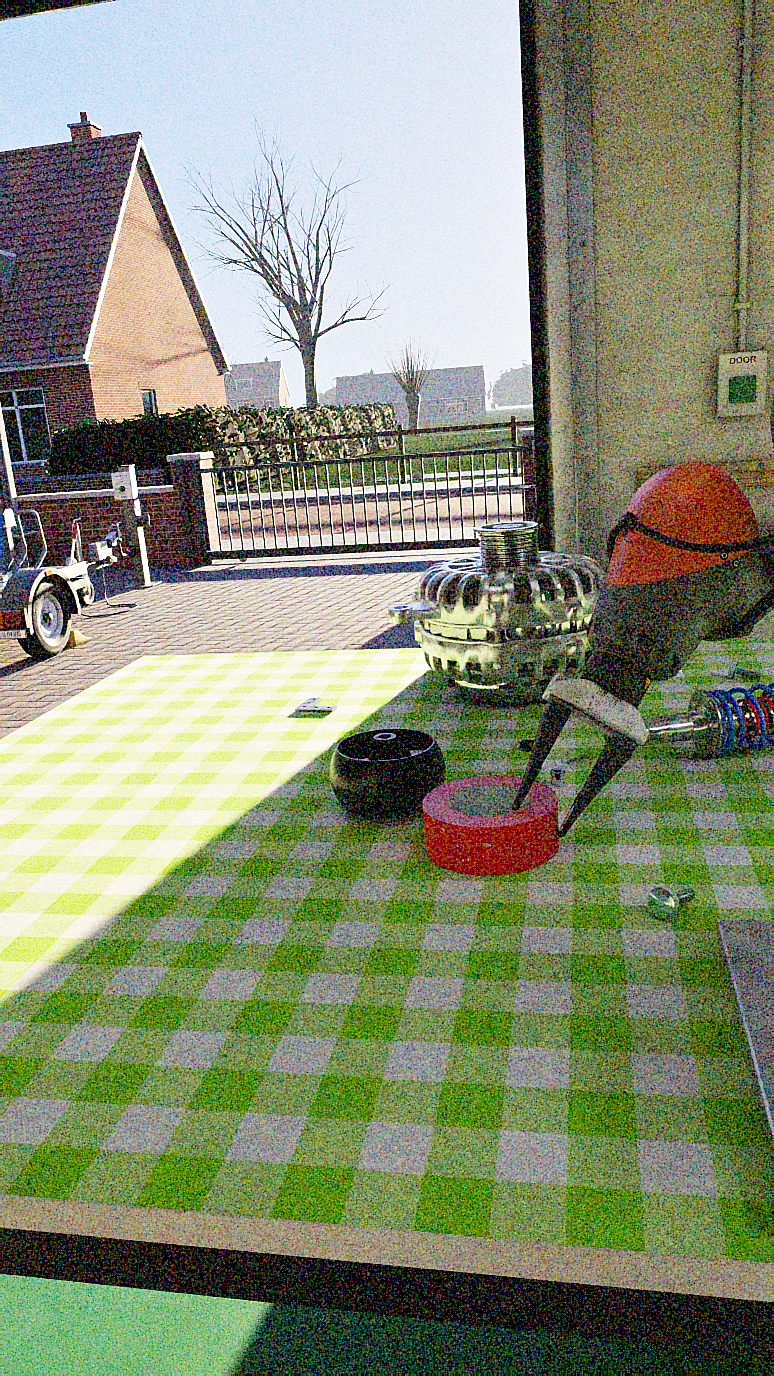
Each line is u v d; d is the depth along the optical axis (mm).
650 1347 1090
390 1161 563
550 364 1916
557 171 1821
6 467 9510
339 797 1040
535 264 1953
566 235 1848
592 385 2002
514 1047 654
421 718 1372
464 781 997
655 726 1113
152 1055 675
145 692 1624
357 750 1092
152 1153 584
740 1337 506
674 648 908
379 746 1046
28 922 876
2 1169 580
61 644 5955
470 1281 529
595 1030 665
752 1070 602
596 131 1879
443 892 872
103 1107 627
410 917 833
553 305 1885
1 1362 1132
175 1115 614
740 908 807
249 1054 668
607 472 2046
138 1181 563
